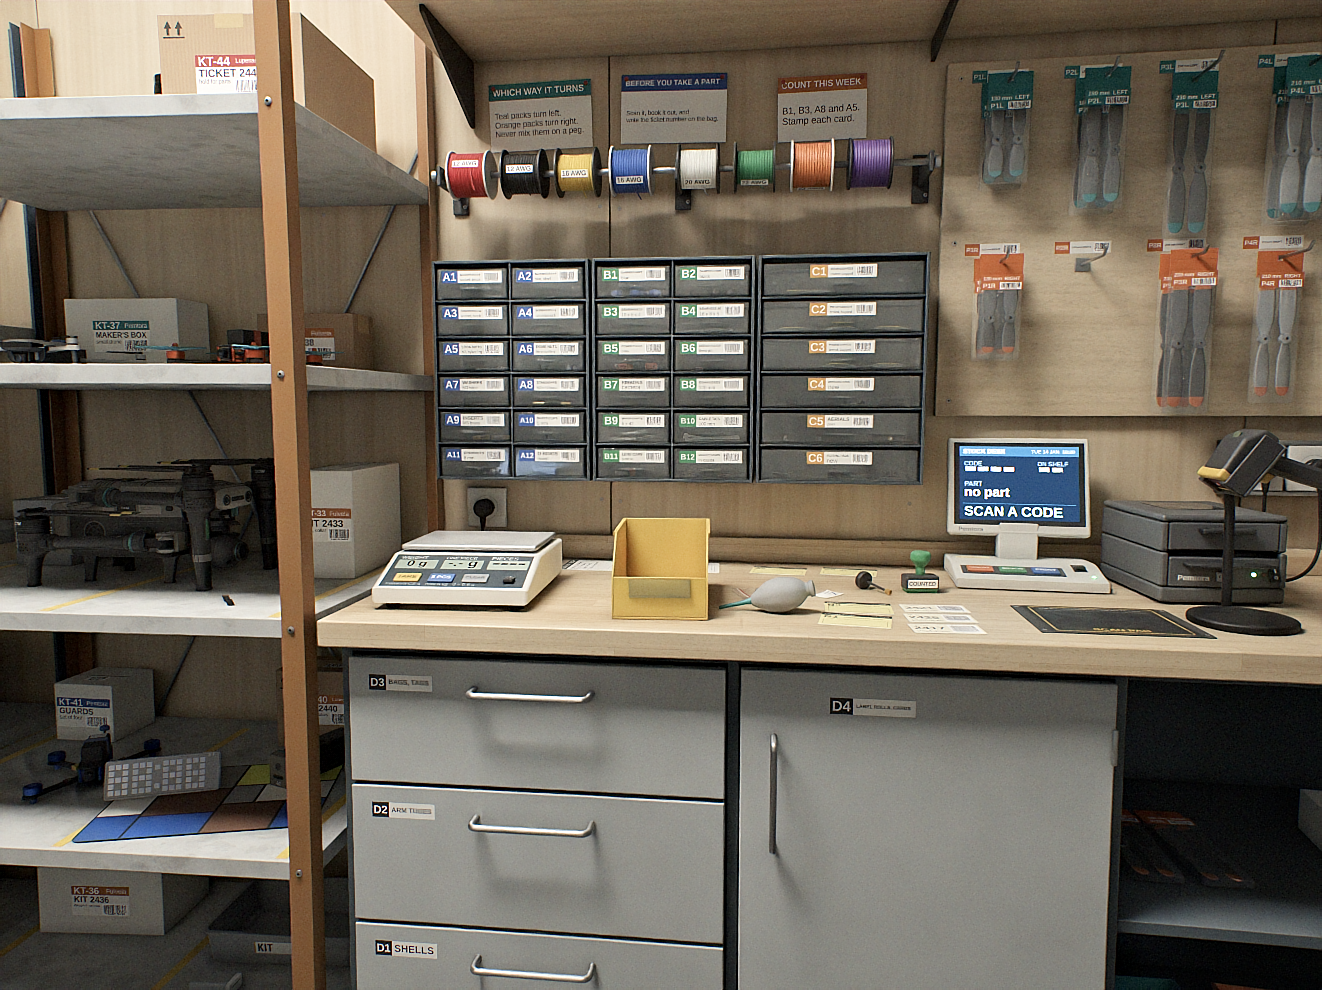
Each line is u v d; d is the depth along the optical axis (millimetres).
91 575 1642
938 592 1551
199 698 2043
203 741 1886
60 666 2031
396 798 1394
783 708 1306
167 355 1545
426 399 1895
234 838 1468
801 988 1345
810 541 1825
